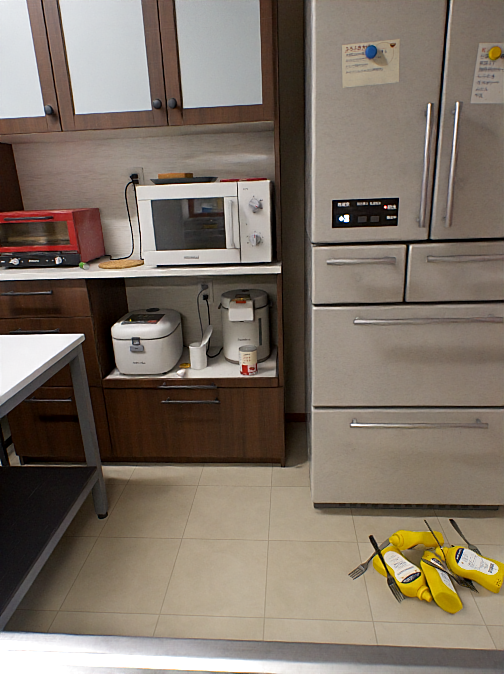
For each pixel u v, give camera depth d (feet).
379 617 4.260
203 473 6.524
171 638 1.095
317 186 4.360
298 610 4.364
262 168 6.553
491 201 4.293
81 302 5.938
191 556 5.058
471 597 4.425
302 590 4.577
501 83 3.985
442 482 5.281
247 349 6.143
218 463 6.746
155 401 6.319
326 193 4.374
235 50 5.220
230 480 6.343
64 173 6.769
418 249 4.477
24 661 1.067
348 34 3.951
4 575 3.932
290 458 6.796
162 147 6.559
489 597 4.417
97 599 4.571
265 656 1.043
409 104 4.087
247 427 6.346
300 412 7.785
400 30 3.915
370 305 4.721
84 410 5.224
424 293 4.609
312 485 5.429
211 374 6.284
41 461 6.967
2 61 5.427
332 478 5.368
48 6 5.190
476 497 5.311
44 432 6.606
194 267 5.728
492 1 3.805
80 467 5.439
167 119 5.488
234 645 1.071
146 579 4.783
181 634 4.176
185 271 5.645
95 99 5.486
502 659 1.015
